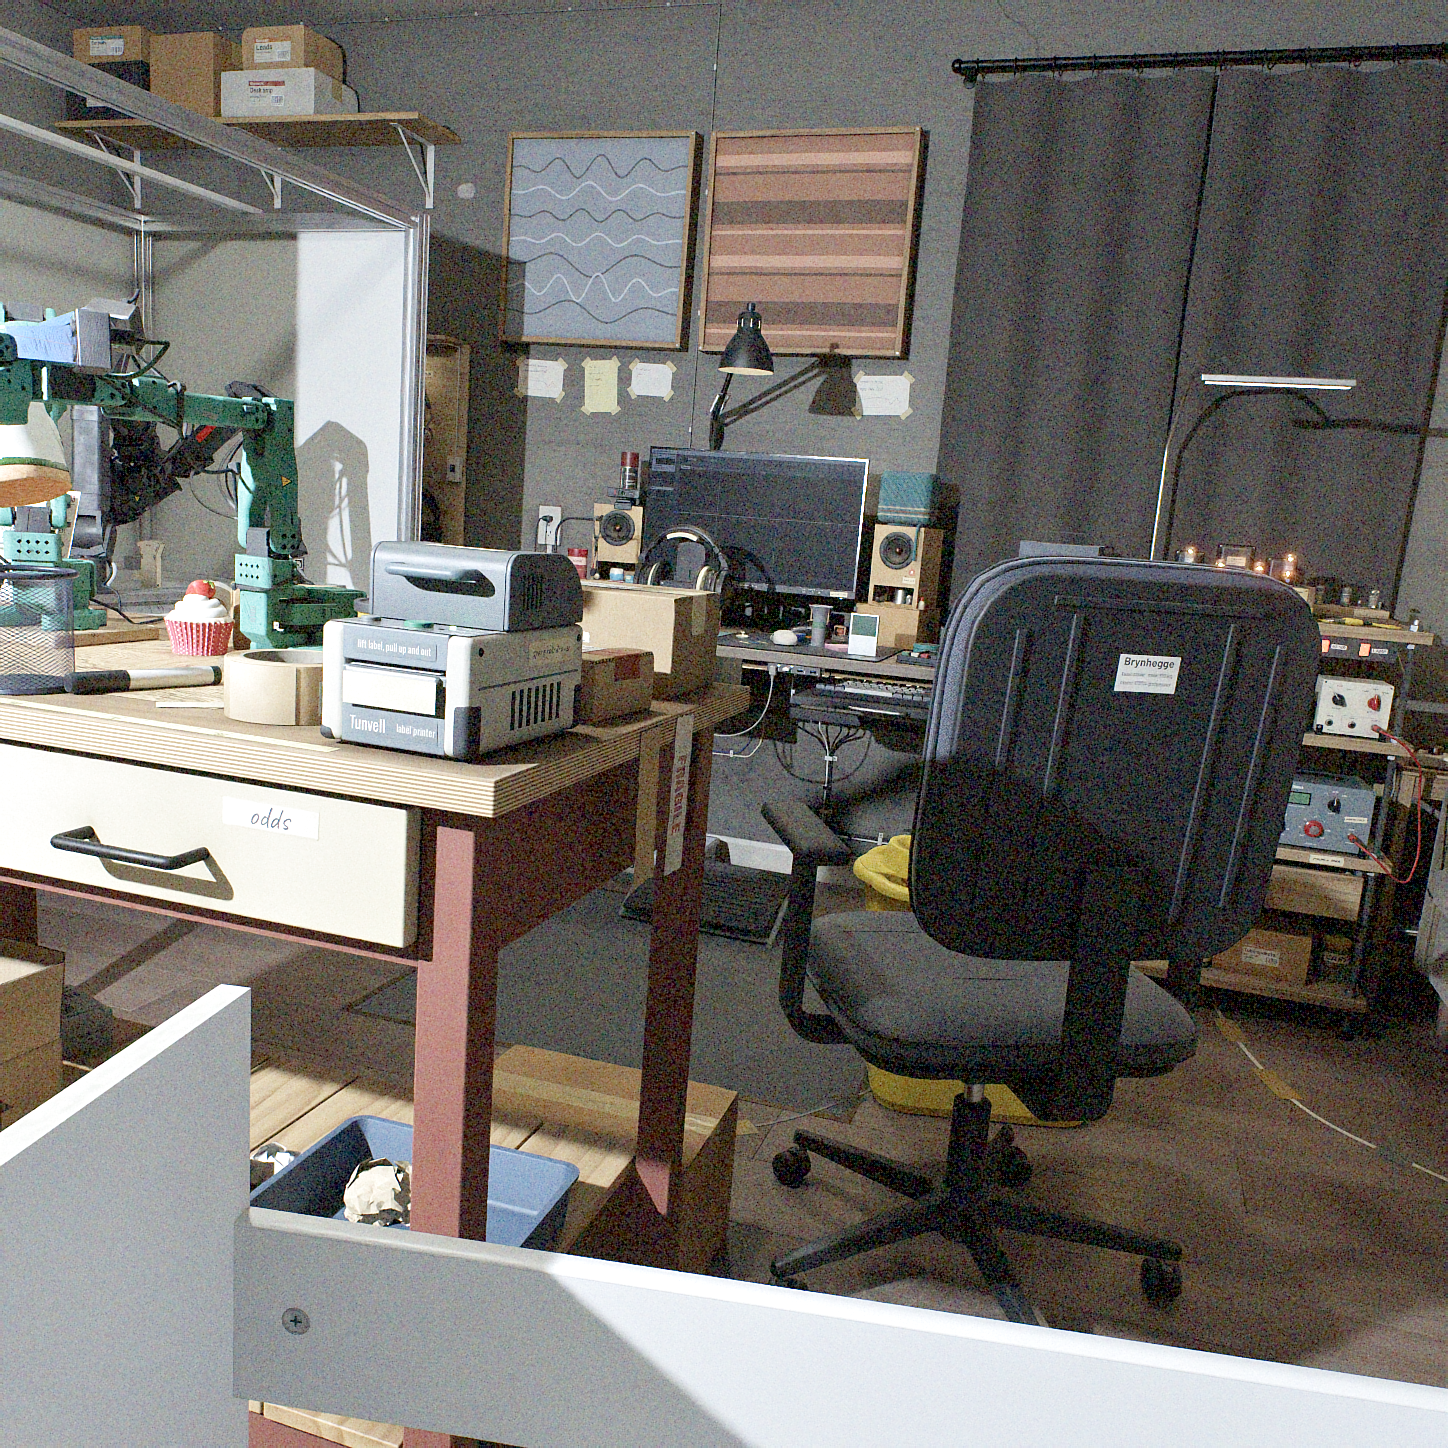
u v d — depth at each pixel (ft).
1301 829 8.844
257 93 11.750
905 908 7.047
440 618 3.011
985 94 10.330
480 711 2.857
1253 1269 5.991
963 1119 5.583
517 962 9.236
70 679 3.332
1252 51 9.608
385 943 2.925
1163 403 10.175
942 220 10.694
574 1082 5.768
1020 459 10.655
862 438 11.190
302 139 12.226
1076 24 10.139
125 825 3.117
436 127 11.538
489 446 12.355
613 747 3.355
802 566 10.627
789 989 5.210
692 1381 1.959
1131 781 4.387
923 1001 4.964
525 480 12.289
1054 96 10.135
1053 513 10.565
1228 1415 1.845
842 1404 1.930
